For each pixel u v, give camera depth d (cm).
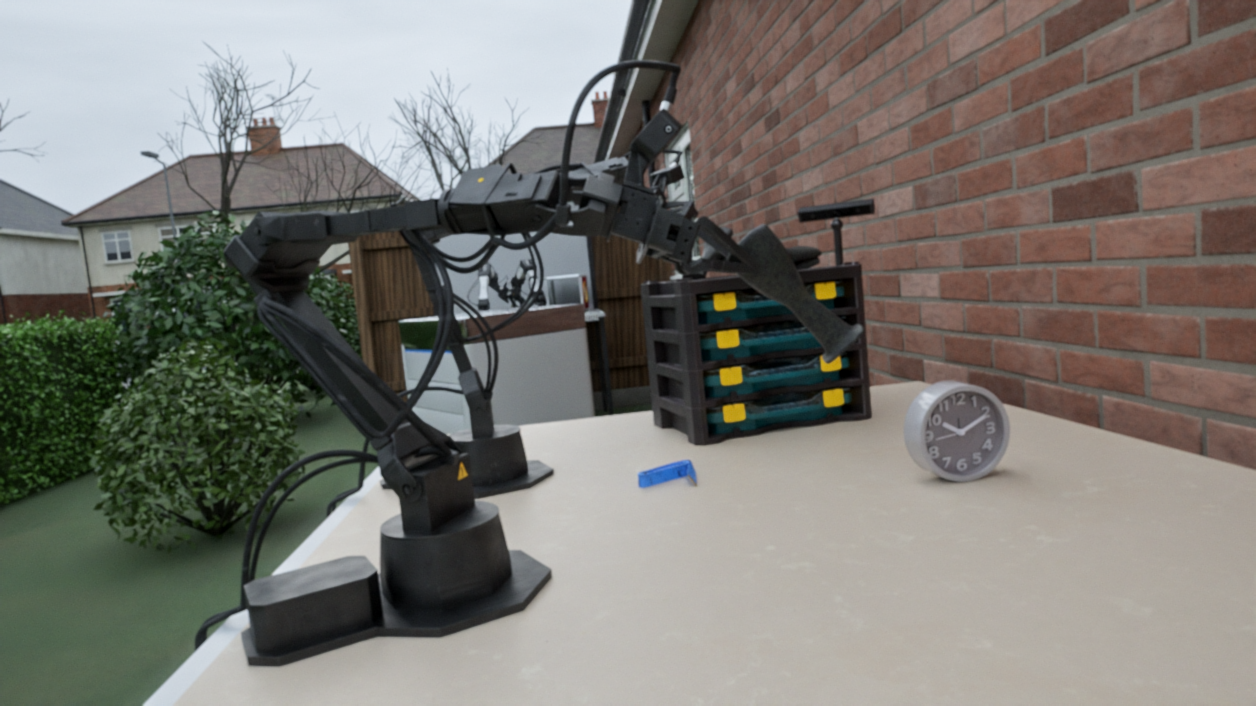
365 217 78.8
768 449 134.2
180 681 69.4
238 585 322.5
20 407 553.3
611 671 63.2
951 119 176.8
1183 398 117.5
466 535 77.8
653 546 91.5
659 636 68.5
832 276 147.0
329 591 73.0
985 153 164.2
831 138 253.8
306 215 79.3
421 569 76.6
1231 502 87.7
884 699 55.5
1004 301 163.0
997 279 164.4
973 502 96.2
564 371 388.2
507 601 77.1
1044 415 139.9
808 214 181.3
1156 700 52.3
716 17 398.1
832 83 247.9
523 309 129.2
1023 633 63.0
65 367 606.7
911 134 197.1
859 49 223.4
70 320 619.7
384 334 659.3
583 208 71.4
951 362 188.7
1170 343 118.7
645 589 79.2
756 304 143.6
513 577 83.4
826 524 93.4
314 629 72.4
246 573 80.3
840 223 178.9
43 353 574.6
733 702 57.0
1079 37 131.9
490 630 73.1
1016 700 53.9
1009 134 154.9
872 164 223.2
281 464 397.8
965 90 169.1
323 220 79.9
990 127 161.3
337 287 1049.5
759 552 86.4
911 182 200.0
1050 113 141.5
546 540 97.4
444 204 75.7
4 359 526.1
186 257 712.9
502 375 366.6
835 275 147.2
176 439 365.9
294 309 83.5
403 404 76.4
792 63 284.8
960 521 90.0
